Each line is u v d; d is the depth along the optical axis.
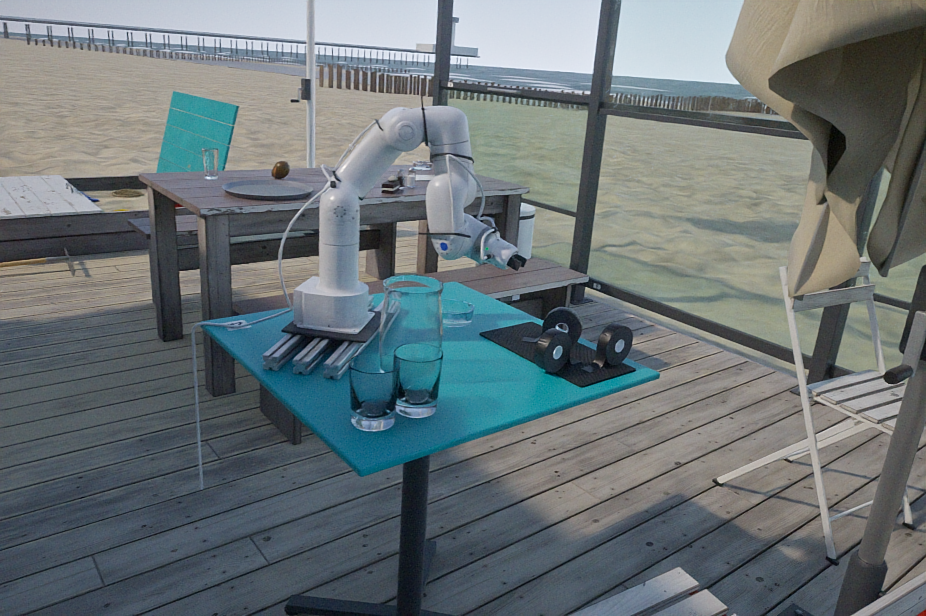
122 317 3.547
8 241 4.239
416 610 1.690
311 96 6.200
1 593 1.752
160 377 2.940
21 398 2.691
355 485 2.294
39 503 2.096
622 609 1.183
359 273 4.544
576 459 2.542
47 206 4.490
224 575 1.864
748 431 2.838
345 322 1.449
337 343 1.474
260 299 2.586
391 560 1.964
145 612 1.732
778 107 1.214
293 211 2.814
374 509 2.181
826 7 1.053
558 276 3.143
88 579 1.817
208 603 1.766
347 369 1.365
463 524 2.142
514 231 3.540
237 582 1.842
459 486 2.331
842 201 1.268
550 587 1.904
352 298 1.441
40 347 3.142
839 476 2.553
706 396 3.127
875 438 2.853
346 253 1.427
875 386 2.175
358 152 1.501
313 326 1.452
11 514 2.040
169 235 3.165
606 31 3.796
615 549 2.075
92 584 1.801
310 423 1.158
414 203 3.159
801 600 1.921
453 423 1.189
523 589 1.890
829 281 1.311
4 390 2.742
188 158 5.410
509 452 2.558
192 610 1.740
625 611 1.179
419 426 1.171
